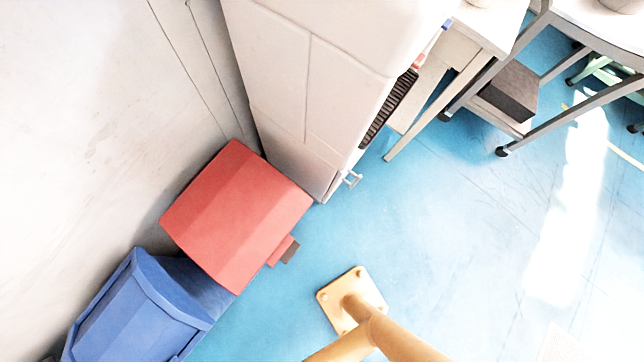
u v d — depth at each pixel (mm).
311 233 1039
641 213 1159
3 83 211
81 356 416
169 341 472
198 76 497
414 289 985
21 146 259
